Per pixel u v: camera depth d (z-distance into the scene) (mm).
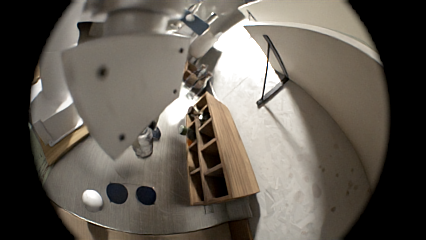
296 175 207
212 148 305
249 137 391
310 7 133
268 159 298
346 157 106
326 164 151
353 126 86
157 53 69
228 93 609
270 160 291
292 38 145
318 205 112
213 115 339
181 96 571
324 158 163
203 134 371
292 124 281
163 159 277
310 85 214
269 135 332
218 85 734
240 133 431
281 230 140
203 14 1509
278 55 271
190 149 363
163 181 232
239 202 275
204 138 361
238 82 583
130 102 65
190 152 357
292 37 142
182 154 339
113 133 56
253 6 435
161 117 374
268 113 369
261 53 532
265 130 352
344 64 59
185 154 348
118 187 135
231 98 570
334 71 91
